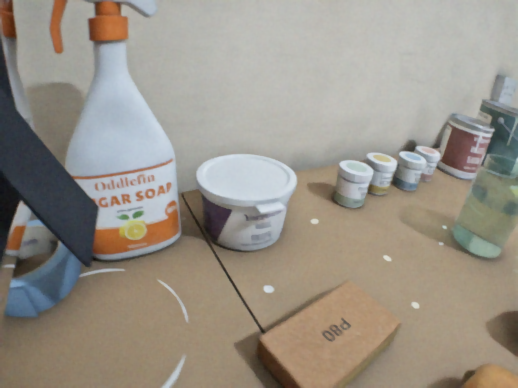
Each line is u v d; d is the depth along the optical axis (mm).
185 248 314
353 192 409
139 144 243
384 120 611
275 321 246
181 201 394
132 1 194
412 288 293
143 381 184
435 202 468
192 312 244
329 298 240
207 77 380
